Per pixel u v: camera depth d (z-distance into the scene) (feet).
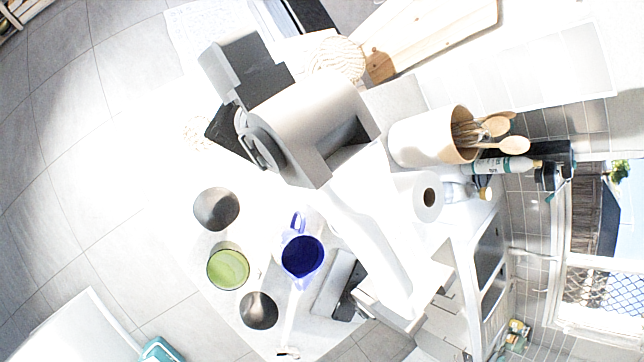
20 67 1.690
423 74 2.396
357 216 0.522
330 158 0.602
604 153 1.711
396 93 2.338
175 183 1.811
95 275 2.946
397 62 2.479
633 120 1.131
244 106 0.540
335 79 0.479
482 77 1.810
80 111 2.802
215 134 0.901
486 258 3.884
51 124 2.447
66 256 2.633
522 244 3.679
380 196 0.543
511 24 1.282
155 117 1.708
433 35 1.903
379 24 2.394
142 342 3.265
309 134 0.444
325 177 0.467
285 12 4.699
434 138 1.719
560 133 2.266
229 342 4.143
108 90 3.081
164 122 1.750
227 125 0.898
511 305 4.228
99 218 3.077
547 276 3.290
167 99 1.751
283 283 1.798
